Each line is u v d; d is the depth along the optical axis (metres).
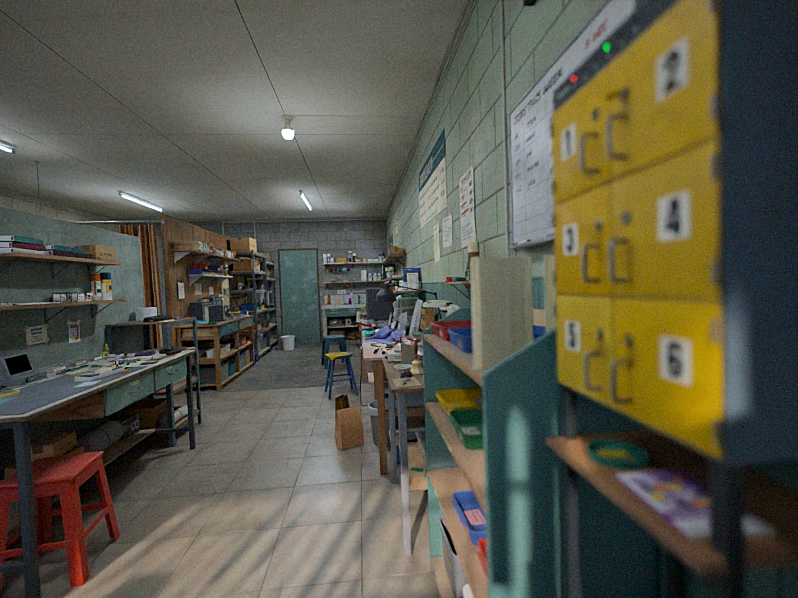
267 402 4.112
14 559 1.782
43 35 2.233
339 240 8.416
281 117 3.413
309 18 2.171
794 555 0.427
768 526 0.464
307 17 2.163
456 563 1.353
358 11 2.130
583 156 0.603
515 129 1.513
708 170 0.417
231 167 4.750
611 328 0.589
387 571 1.623
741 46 0.403
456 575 1.360
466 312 1.596
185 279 4.900
